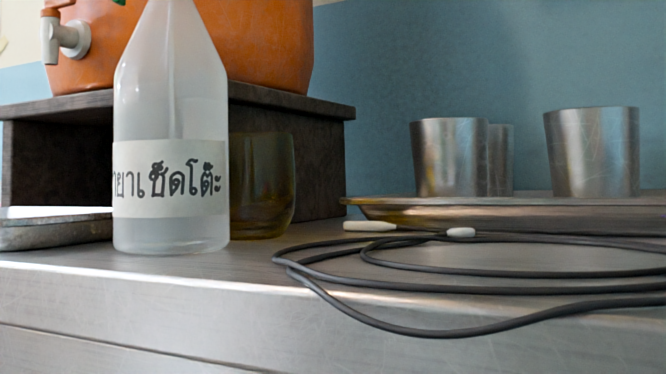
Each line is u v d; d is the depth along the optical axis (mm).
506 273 272
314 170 692
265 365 266
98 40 583
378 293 244
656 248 346
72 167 733
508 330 206
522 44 715
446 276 282
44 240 439
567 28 689
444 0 769
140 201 384
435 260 337
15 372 385
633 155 469
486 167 542
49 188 704
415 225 521
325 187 712
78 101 603
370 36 822
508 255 352
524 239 413
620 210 433
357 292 249
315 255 343
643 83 645
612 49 663
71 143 735
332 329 250
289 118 652
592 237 409
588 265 307
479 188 532
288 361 260
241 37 593
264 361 267
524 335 210
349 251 368
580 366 200
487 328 207
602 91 666
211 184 396
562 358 203
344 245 423
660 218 422
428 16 779
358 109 824
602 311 204
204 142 395
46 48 561
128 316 313
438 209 504
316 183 694
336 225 609
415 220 519
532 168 699
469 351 220
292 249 389
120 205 393
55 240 447
